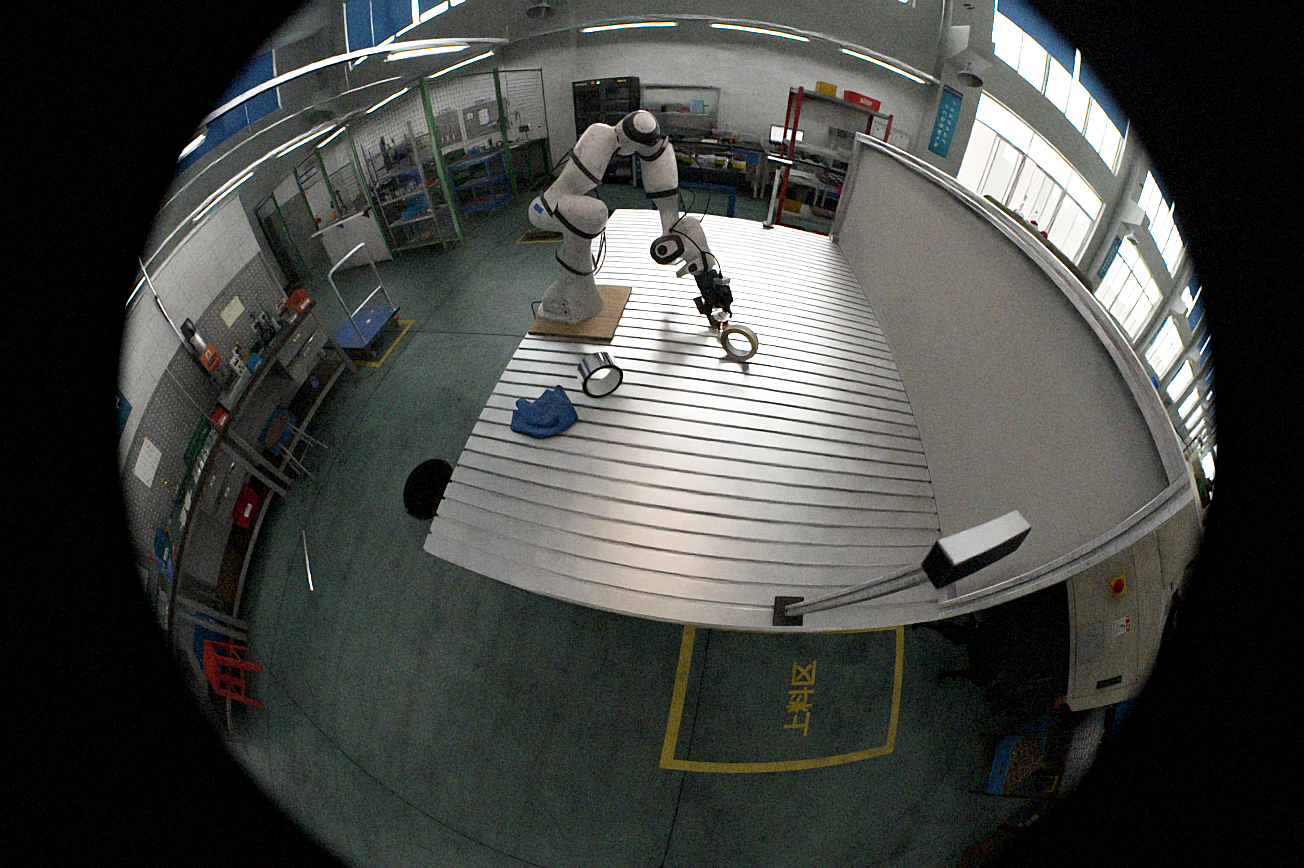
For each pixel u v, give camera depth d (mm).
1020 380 427
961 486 593
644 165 811
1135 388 124
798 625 535
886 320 1045
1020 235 352
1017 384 436
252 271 1007
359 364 2148
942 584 159
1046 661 533
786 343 1000
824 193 3840
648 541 649
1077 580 547
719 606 574
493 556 621
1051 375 337
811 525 679
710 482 728
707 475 751
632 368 920
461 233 3086
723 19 1925
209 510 609
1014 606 912
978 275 541
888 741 821
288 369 1358
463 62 2248
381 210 2730
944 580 156
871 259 1149
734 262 1295
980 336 557
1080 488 245
